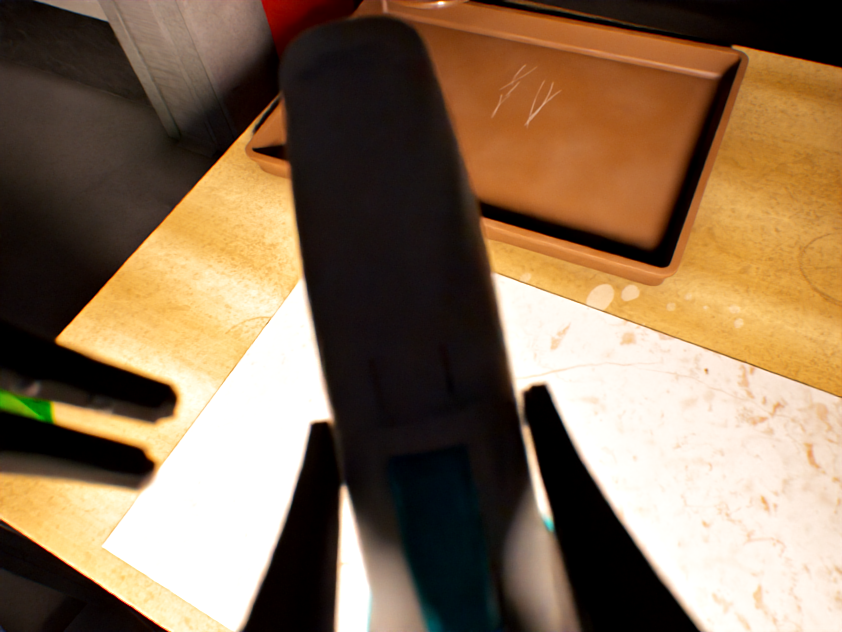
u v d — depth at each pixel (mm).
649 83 574
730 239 481
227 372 464
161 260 524
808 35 1697
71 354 93
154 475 92
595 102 568
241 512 408
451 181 98
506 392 96
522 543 95
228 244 526
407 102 97
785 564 362
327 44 98
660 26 1774
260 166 556
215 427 441
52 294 1489
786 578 358
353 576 381
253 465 424
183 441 437
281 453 426
